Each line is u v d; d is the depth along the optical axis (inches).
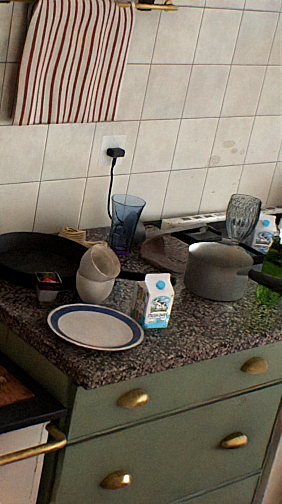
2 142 85.18
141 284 75.83
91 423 72.10
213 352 75.11
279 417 89.53
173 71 94.26
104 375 68.19
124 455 76.31
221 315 80.48
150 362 70.80
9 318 75.17
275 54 102.30
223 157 104.06
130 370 69.75
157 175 98.96
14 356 75.19
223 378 80.30
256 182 109.30
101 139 92.19
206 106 99.15
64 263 85.85
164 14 90.51
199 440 81.96
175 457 80.81
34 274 78.54
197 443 81.96
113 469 76.18
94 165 93.04
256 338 77.95
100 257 79.22
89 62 84.06
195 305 81.70
